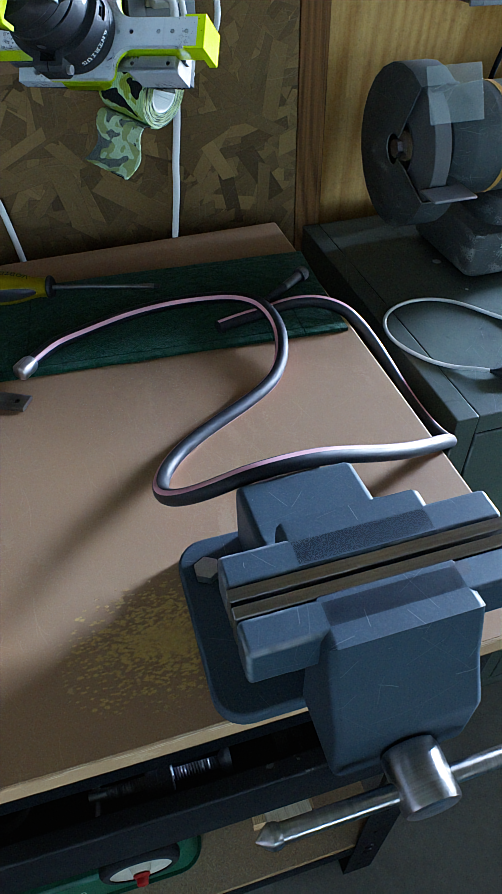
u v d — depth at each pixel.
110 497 0.481
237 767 0.518
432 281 0.774
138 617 0.406
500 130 0.656
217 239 0.779
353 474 0.396
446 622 0.266
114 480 0.493
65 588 0.423
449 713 0.289
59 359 0.601
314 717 0.315
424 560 0.285
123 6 0.652
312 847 0.857
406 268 0.798
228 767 0.502
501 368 0.631
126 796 0.504
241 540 0.416
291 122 0.788
